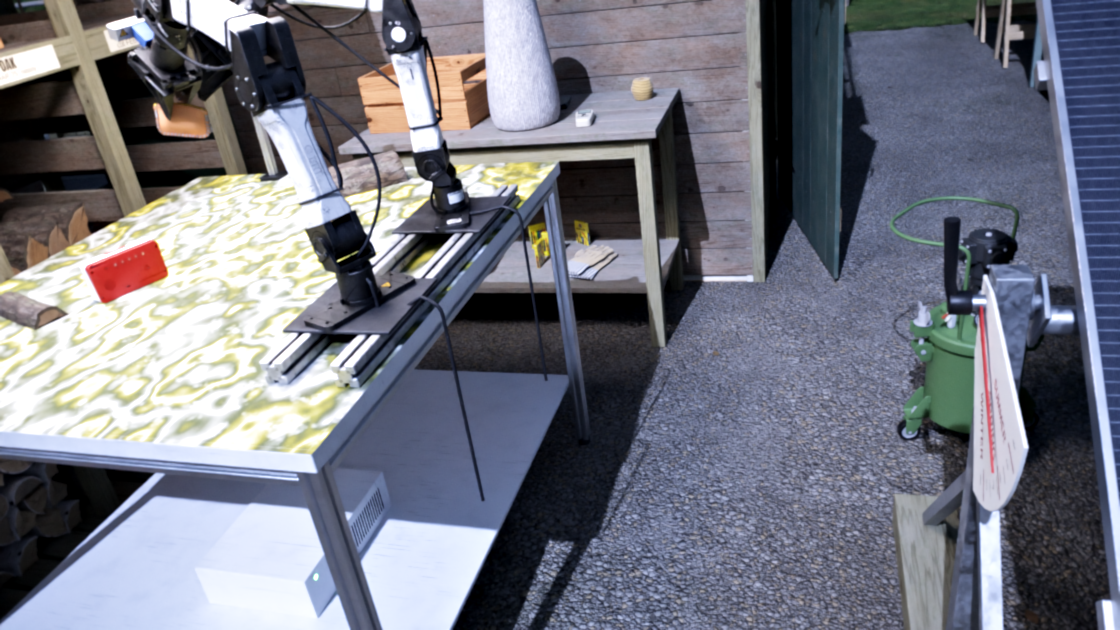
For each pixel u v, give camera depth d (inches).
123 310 64.84
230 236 77.38
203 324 60.53
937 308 89.55
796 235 146.32
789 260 137.70
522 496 92.71
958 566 55.63
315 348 53.68
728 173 125.03
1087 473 84.27
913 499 79.23
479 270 65.62
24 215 94.32
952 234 45.47
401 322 54.98
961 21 293.17
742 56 116.57
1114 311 44.27
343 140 139.22
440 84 112.04
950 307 47.13
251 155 145.30
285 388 50.62
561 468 96.29
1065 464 85.89
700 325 122.05
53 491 88.40
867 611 72.71
